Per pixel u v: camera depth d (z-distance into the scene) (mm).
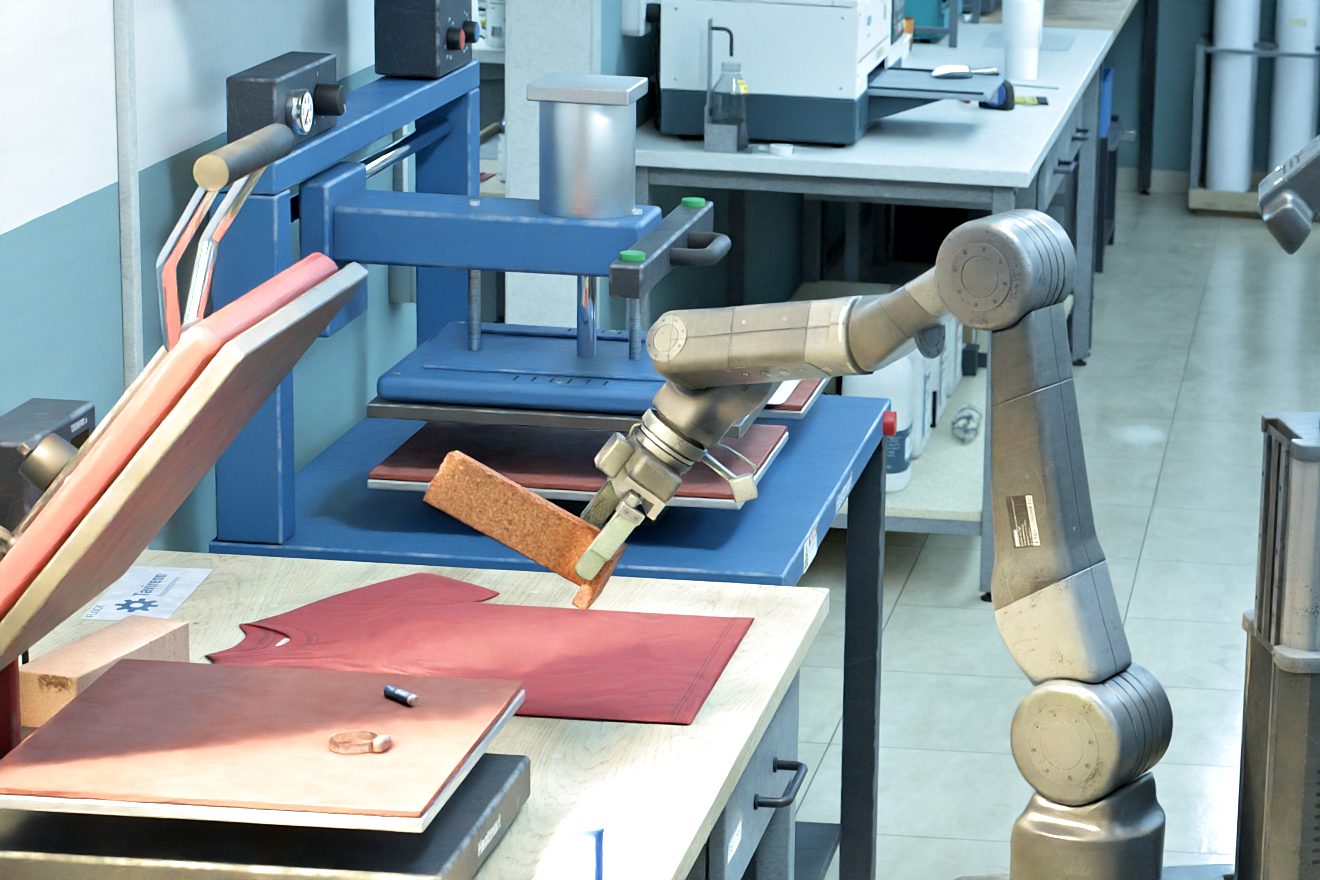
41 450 3114
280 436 4284
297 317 3064
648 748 3582
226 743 3151
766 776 3925
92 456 2948
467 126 5131
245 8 4579
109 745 3129
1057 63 8497
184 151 4368
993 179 6888
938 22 8701
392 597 4037
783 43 6972
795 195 9349
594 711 3676
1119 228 11432
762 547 4425
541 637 3917
